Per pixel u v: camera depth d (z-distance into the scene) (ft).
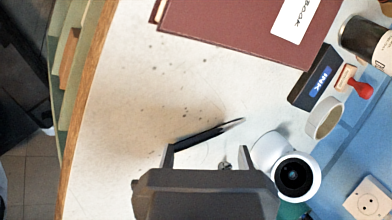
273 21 0.752
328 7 0.853
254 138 1.227
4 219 1.607
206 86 0.861
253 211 0.556
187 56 0.749
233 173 0.661
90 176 0.813
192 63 0.774
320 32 0.913
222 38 0.690
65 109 1.423
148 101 0.769
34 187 4.094
